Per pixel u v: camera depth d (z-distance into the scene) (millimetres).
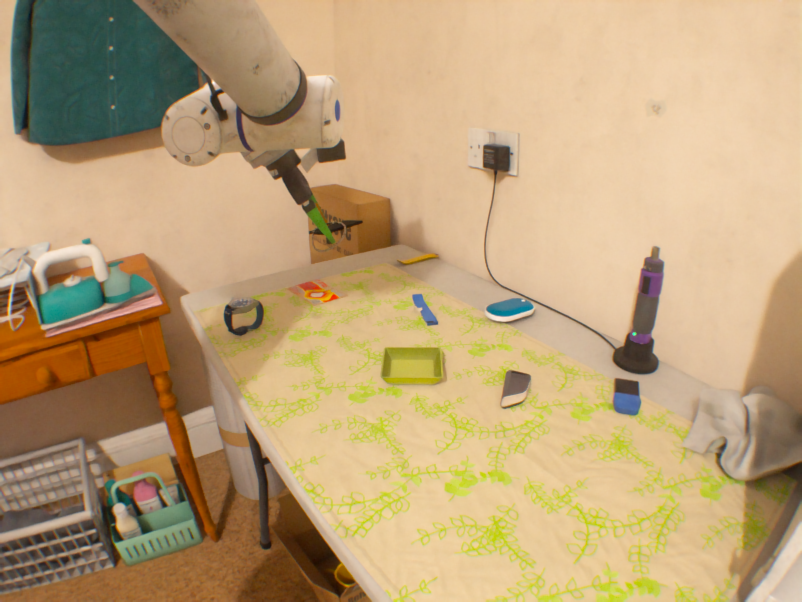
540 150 892
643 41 638
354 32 1311
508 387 663
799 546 253
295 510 1134
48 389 858
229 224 1443
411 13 1084
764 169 537
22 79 870
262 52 445
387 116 1283
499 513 477
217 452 1632
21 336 815
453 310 927
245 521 1346
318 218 816
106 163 1164
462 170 1094
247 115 561
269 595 1107
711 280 659
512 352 781
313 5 1332
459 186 1117
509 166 959
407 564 421
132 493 1278
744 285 609
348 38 1345
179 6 323
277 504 1421
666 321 748
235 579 1145
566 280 921
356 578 428
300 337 838
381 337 836
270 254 1555
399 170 1300
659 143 678
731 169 584
